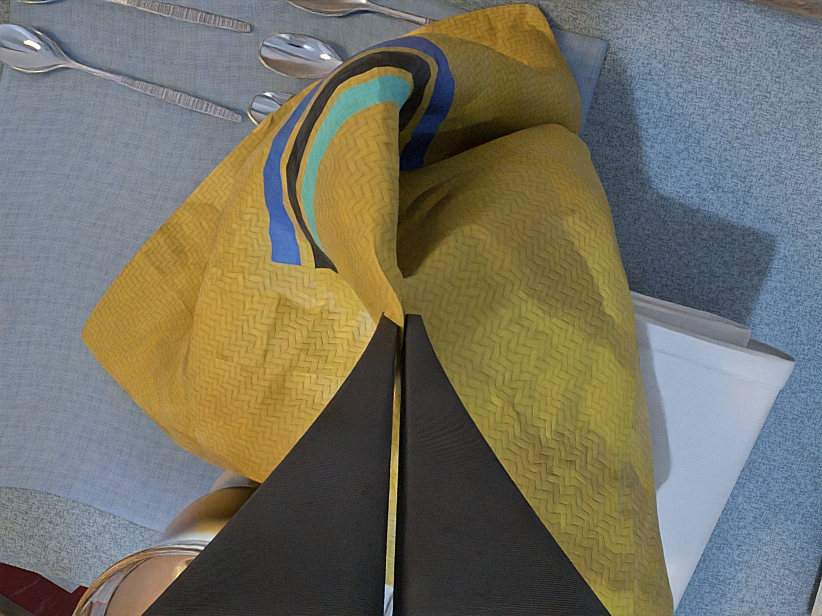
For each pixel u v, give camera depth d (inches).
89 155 13.80
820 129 13.28
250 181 9.85
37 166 13.85
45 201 13.89
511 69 10.49
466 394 7.52
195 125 13.69
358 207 7.05
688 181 13.43
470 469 4.50
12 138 13.81
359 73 8.04
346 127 7.57
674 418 11.14
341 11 13.28
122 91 13.71
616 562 8.09
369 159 7.20
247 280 10.37
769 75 13.26
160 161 13.76
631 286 13.58
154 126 13.72
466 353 7.59
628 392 8.99
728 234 13.46
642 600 8.31
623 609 8.01
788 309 13.49
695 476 11.30
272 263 10.28
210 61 13.61
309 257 10.18
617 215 13.52
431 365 5.82
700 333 11.13
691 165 13.41
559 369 8.29
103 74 13.49
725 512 13.76
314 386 10.57
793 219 13.39
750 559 13.80
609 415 8.68
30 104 13.77
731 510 13.76
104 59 13.68
